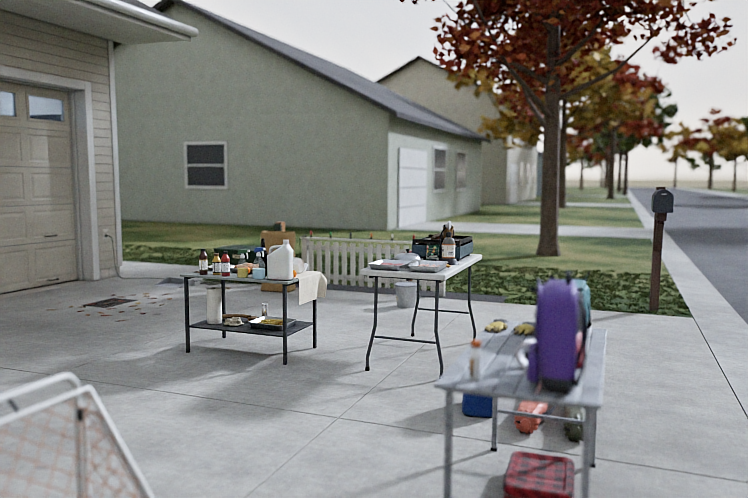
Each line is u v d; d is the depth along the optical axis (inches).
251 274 192.78
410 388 163.26
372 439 131.32
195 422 139.84
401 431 135.57
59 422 139.67
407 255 182.66
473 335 209.32
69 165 319.75
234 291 299.60
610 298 290.16
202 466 118.73
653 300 263.95
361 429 136.48
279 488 110.51
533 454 115.98
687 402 155.23
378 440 130.85
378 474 115.92
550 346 81.03
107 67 328.46
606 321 242.57
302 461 120.98
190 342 207.02
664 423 141.69
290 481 113.05
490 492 109.71
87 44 315.79
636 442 131.28
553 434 134.81
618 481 114.30
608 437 133.61
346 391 160.59
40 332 219.24
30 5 265.10
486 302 277.66
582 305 81.29
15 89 289.92
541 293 83.08
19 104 292.15
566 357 80.48
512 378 89.21
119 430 135.35
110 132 332.16
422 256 194.27
